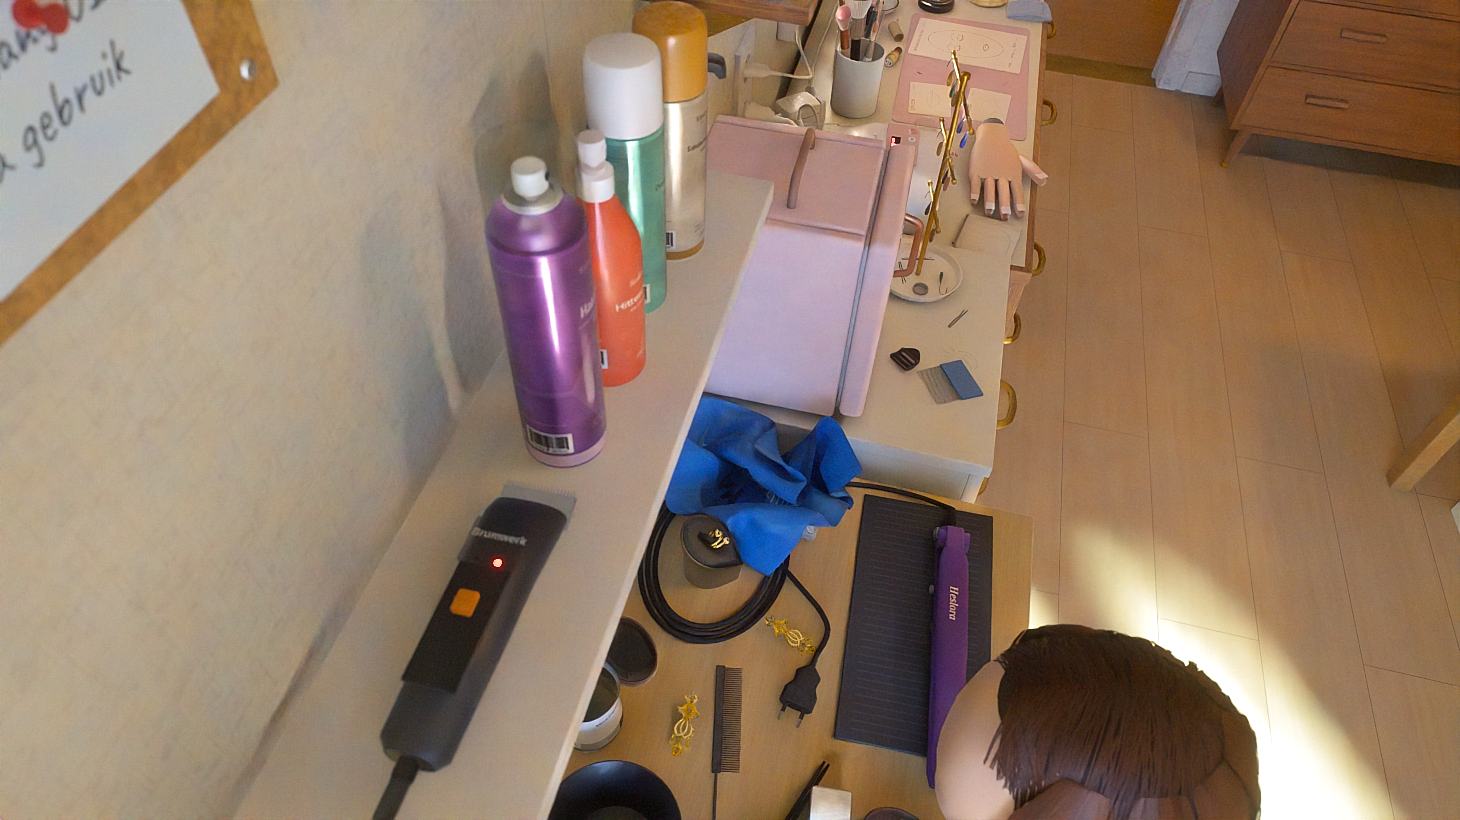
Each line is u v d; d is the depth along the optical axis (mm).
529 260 471
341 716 489
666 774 914
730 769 918
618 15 786
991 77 1767
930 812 900
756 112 1364
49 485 323
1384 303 2551
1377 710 1795
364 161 467
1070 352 2389
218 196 373
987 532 1104
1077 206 2783
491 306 655
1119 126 3068
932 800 907
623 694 965
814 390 1123
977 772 610
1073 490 2108
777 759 927
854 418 1162
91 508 343
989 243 1437
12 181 271
